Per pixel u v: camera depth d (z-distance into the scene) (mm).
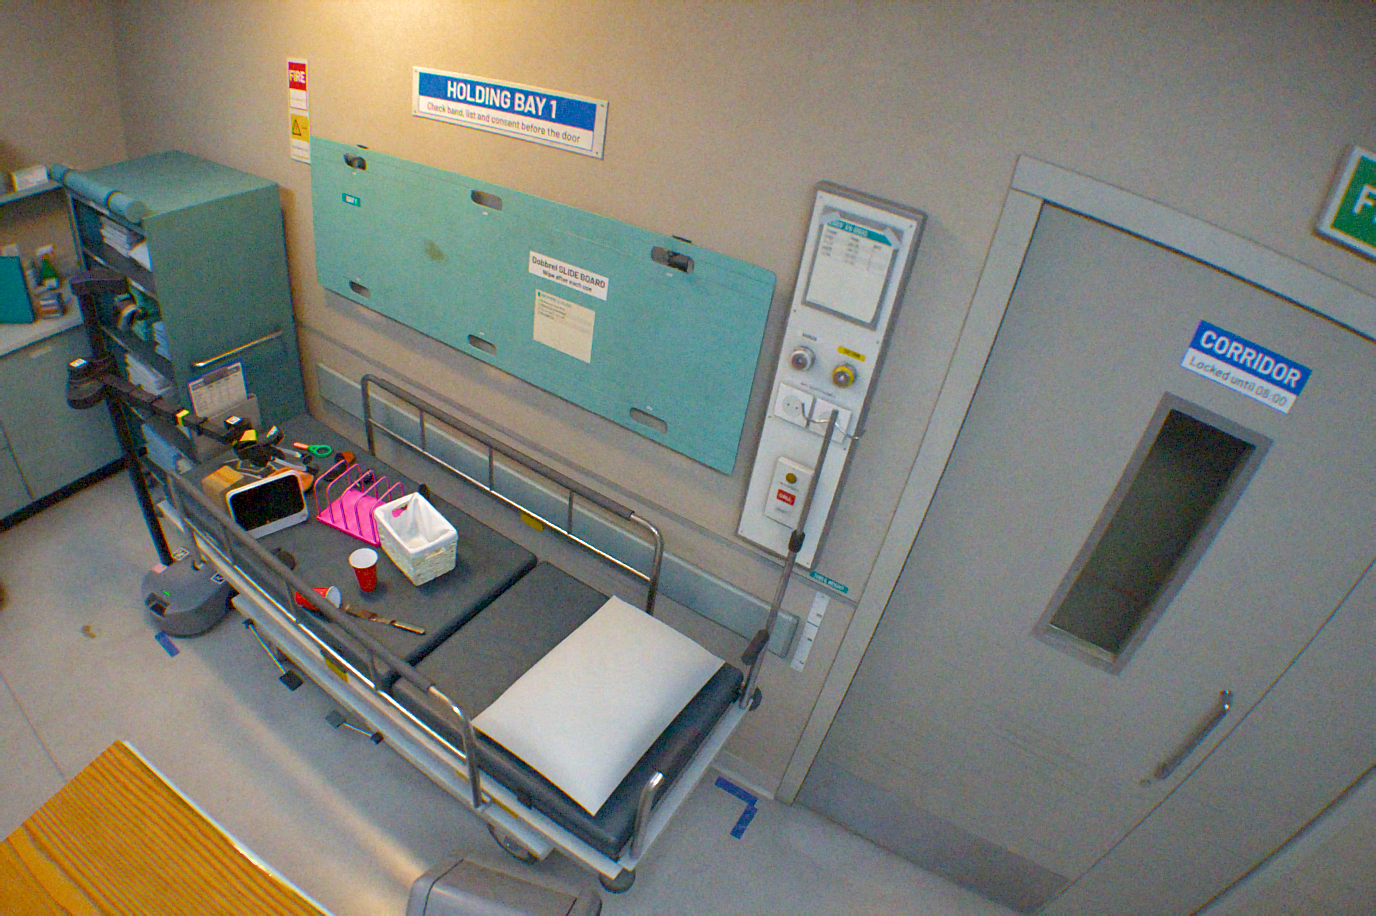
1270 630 1333
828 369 1564
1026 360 1397
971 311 1383
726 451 1813
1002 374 1436
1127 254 1207
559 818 1553
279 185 2370
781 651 2047
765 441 1732
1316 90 898
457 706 1411
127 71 2674
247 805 2015
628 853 1555
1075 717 1692
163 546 2503
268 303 2452
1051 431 1432
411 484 2362
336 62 1961
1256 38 915
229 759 2128
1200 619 1415
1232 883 1635
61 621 2369
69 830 1149
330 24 1905
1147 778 1651
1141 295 1224
